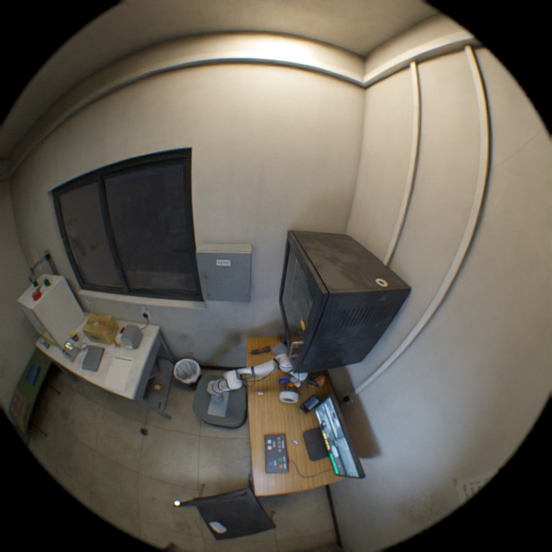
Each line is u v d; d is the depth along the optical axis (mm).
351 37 256
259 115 621
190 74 430
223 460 810
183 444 859
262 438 659
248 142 691
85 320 1014
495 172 128
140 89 398
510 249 129
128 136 540
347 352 647
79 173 534
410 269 508
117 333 1047
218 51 370
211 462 767
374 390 589
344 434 445
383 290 474
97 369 693
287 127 666
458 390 206
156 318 1202
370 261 655
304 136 695
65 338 699
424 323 406
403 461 232
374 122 570
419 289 459
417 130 342
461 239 290
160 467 555
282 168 776
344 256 671
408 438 287
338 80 512
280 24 247
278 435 662
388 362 539
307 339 550
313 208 900
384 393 521
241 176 777
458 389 207
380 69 328
